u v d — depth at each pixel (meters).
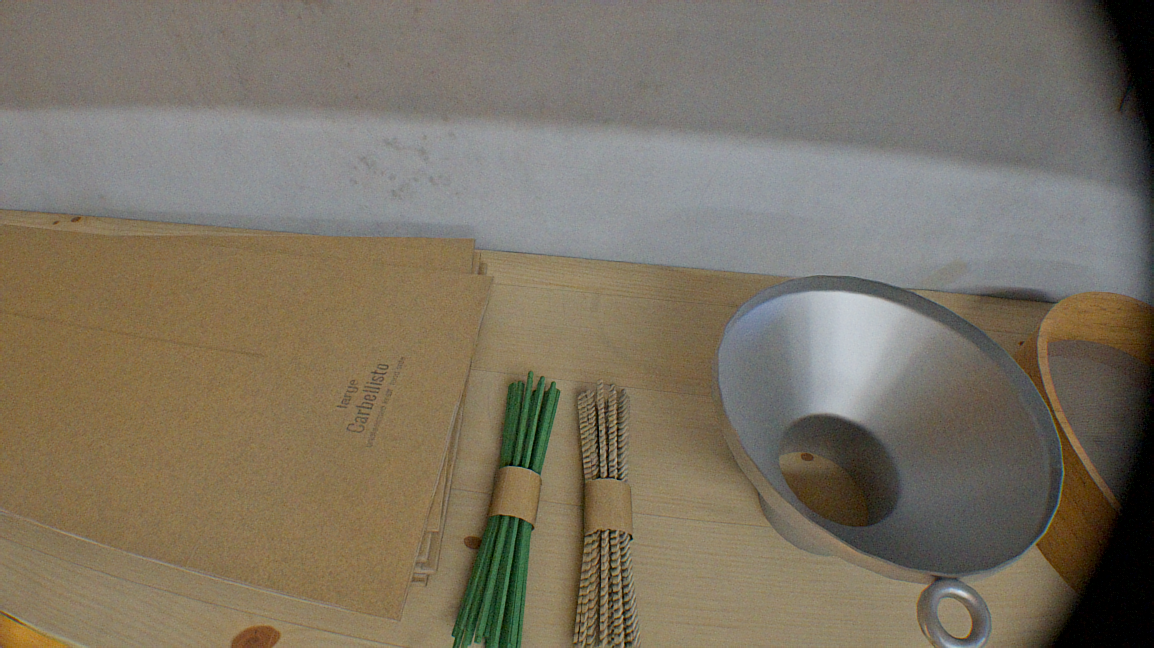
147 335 0.289
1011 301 0.336
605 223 0.353
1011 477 0.186
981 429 0.207
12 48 0.325
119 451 0.239
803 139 0.295
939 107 0.269
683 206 0.336
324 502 0.223
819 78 0.272
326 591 0.198
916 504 0.208
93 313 0.301
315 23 0.292
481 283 0.315
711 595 0.220
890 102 0.273
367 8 0.283
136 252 0.340
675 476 0.259
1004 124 0.267
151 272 0.326
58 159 0.385
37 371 0.271
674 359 0.310
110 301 0.308
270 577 0.201
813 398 0.246
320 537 0.212
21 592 0.214
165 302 0.307
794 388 0.245
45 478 0.227
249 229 0.400
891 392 0.237
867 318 0.243
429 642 0.210
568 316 0.334
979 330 0.216
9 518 0.239
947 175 0.293
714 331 0.324
